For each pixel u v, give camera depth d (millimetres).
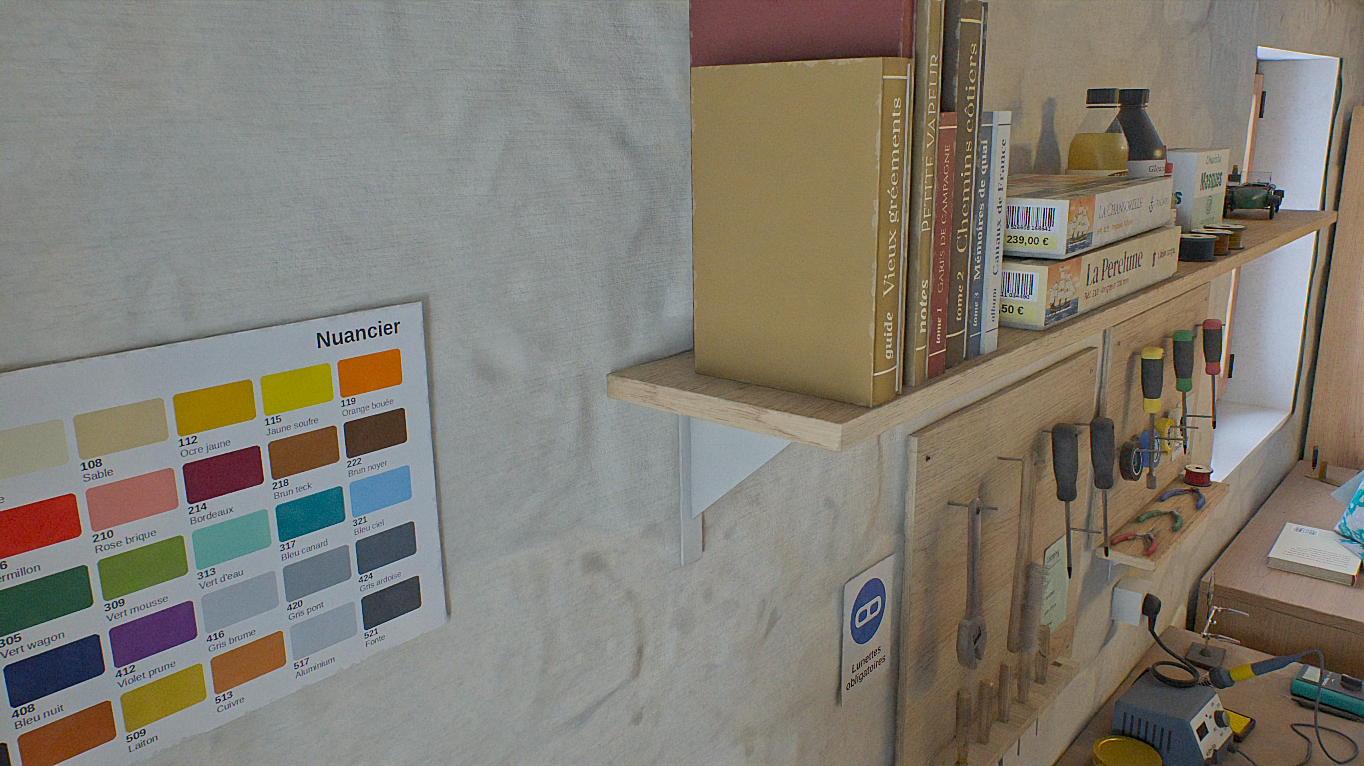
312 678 585
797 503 961
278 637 565
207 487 521
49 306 460
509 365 668
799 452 951
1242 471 2450
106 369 477
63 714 485
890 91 596
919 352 680
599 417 741
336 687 604
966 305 737
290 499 558
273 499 550
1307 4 2203
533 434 691
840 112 607
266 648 560
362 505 593
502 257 654
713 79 664
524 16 637
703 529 851
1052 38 1240
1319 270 2792
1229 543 2443
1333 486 2701
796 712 1018
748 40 690
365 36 559
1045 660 1395
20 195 446
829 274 635
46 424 461
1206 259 1198
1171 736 1626
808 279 646
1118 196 938
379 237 584
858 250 618
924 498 1122
